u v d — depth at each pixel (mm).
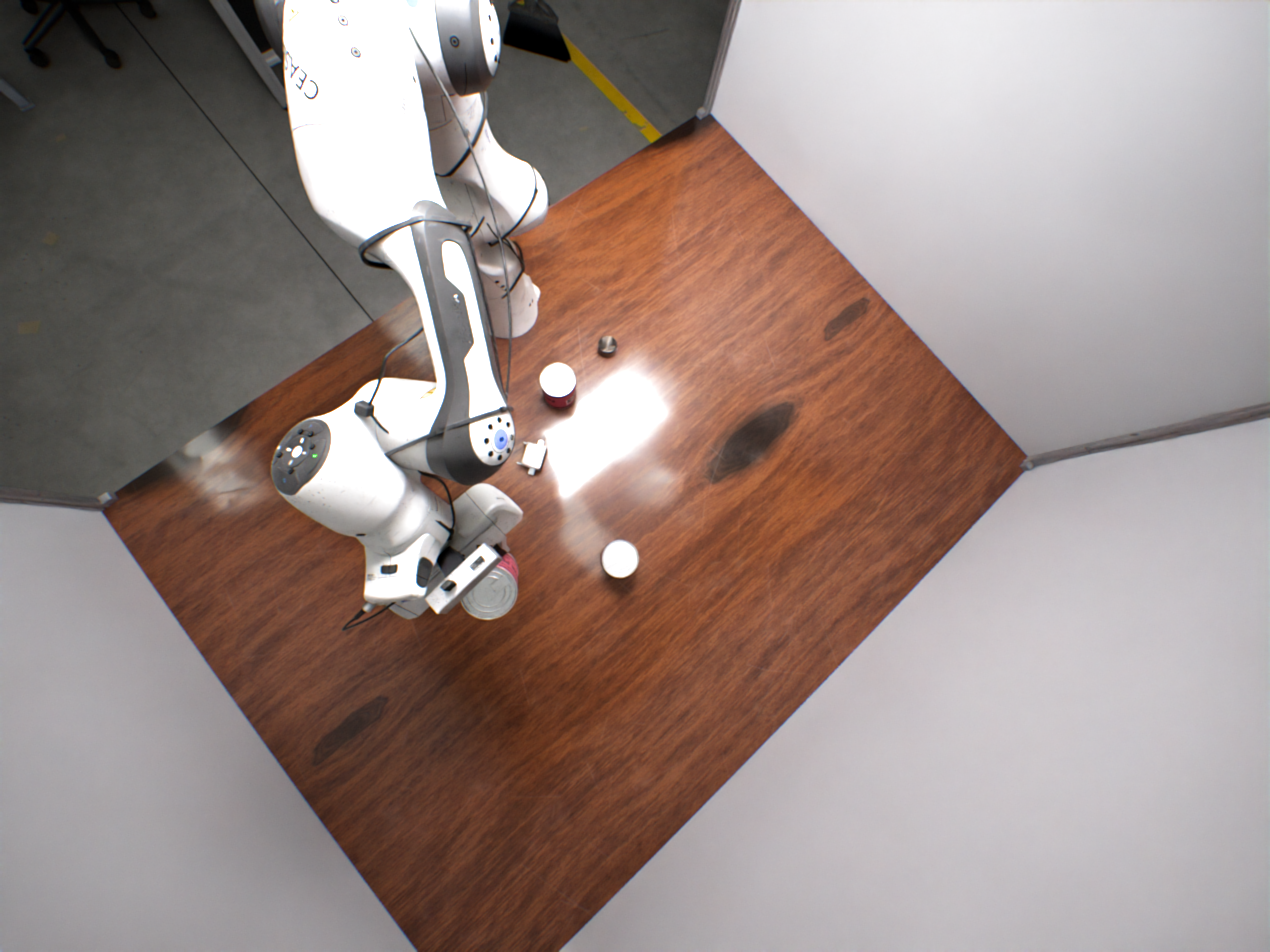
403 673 930
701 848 839
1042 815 502
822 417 1122
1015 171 809
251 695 895
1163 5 572
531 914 876
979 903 475
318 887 774
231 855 694
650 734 955
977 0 705
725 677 991
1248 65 550
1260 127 573
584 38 2192
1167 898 382
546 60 2148
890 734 753
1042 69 699
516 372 1066
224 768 780
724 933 657
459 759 912
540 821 906
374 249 391
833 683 980
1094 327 866
